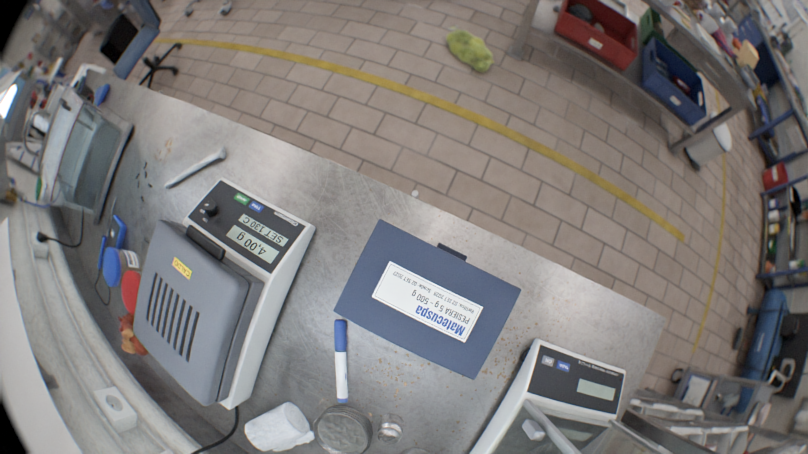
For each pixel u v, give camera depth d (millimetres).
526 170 1456
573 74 1542
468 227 510
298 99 1522
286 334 487
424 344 409
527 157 1466
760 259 1360
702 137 1263
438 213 514
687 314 1334
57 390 121
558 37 1269
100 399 207
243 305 368
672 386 1268
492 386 473
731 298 1331
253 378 452
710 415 651
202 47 1625
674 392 1260
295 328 488
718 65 677
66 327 261
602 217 1422
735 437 382
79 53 2025
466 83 1525
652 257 1390
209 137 541
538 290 495
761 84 1376
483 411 466
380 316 414
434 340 409
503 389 472
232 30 1634
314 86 1532
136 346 392
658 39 1157
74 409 137
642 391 1096
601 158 1467
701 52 712
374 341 486
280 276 436
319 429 427
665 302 1351
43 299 209
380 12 1609
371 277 422
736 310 1314
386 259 425
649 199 1435
